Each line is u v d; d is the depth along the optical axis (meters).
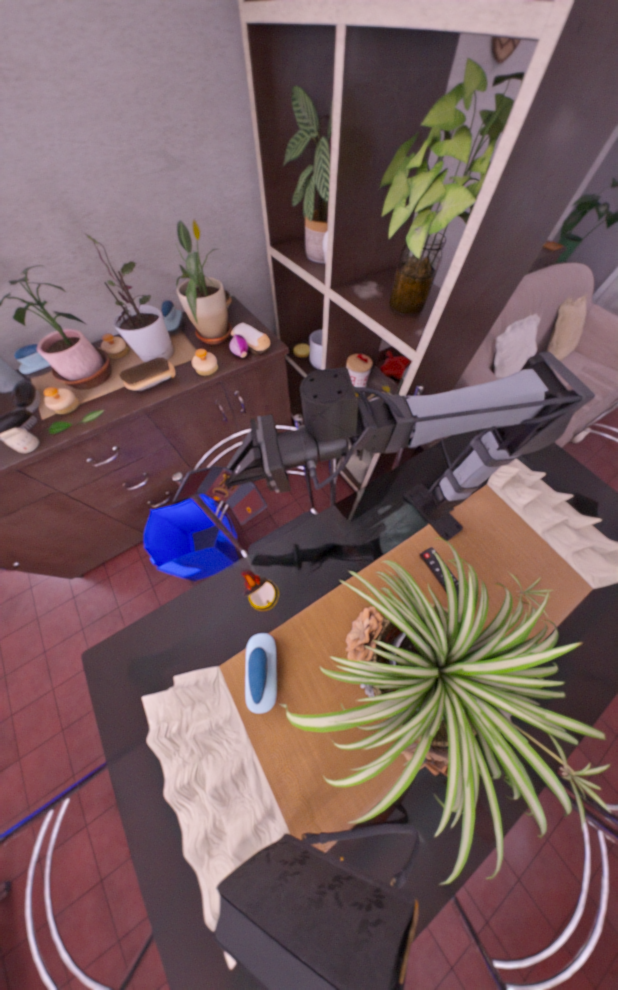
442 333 0.648
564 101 0.344
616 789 0.999
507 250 0.538
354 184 0.637
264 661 0.486
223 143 0.780
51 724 1.067
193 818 0.442
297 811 0.450
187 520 1.316
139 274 0.911
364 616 0.527
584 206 1.894
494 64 0.991
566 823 0.955
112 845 0.912
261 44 0.599
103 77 0.583
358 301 0.797
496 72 1.017
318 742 0.494
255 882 0.332
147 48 0.584
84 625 1.241
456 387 1.217
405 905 0.307
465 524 0.704
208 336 0.935
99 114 0.620
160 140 0.708
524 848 0.925
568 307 1.319
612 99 0.383
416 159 0.528
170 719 0.505
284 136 0.755
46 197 0.673
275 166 0.798
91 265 0.824
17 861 0.881
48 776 0.992
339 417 0.278
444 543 0.679
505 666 0.338
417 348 0.696
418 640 0.394
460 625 0.422
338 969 0.235
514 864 0.906
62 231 0.735
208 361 0.855
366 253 0.804
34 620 1.244
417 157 0.527
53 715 1.081
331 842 0.432
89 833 0.924
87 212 0.735
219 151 0.789
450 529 0.686
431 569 0.635
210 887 0.405
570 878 0.887
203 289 0.871
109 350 0.879
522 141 0.359
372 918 0.284
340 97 0.499
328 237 0.719
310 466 0.338
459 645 0.407
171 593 1.316
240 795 0.456
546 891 0.873
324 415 0.270
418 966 0.795
